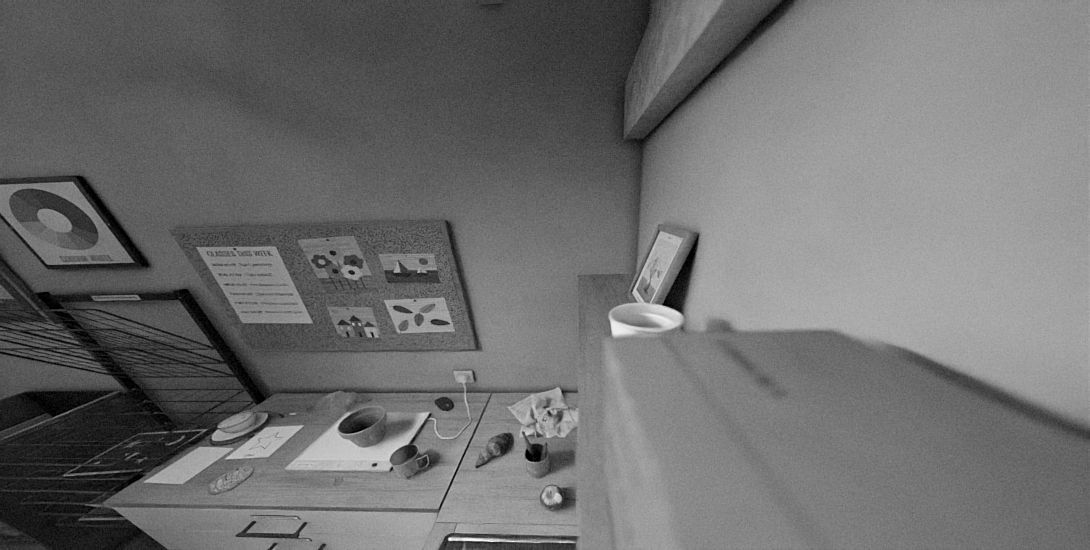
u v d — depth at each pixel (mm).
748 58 320
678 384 124
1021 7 125
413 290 1062
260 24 751
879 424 99
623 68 765
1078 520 68
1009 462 83
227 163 907
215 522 876
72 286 1131
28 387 1399
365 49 766
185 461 978
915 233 168
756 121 310
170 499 850
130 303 1157
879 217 187
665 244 583
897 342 179
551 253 1001
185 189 947
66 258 1057
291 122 849
